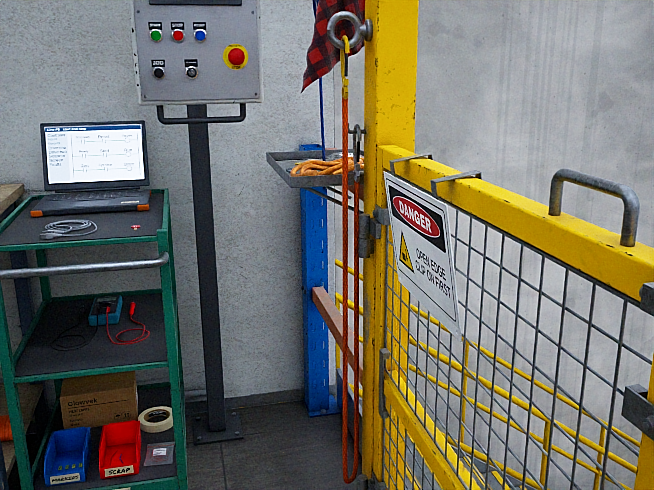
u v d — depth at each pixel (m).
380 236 1.365
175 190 2.182
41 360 1.695
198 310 2.315
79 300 2.112
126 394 2.025
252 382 2.440
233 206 2.242
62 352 1.740
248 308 2.356
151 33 1.479
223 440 2.236
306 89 2.190
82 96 2.037
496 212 0.853
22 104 2.004
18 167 2.051
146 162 2.032
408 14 1.303
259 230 2.286
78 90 2.030
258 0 1.523
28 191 2.077
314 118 2.223
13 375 1.598
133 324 1.918
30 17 1.945
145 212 1.825
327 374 2.384
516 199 0.837
